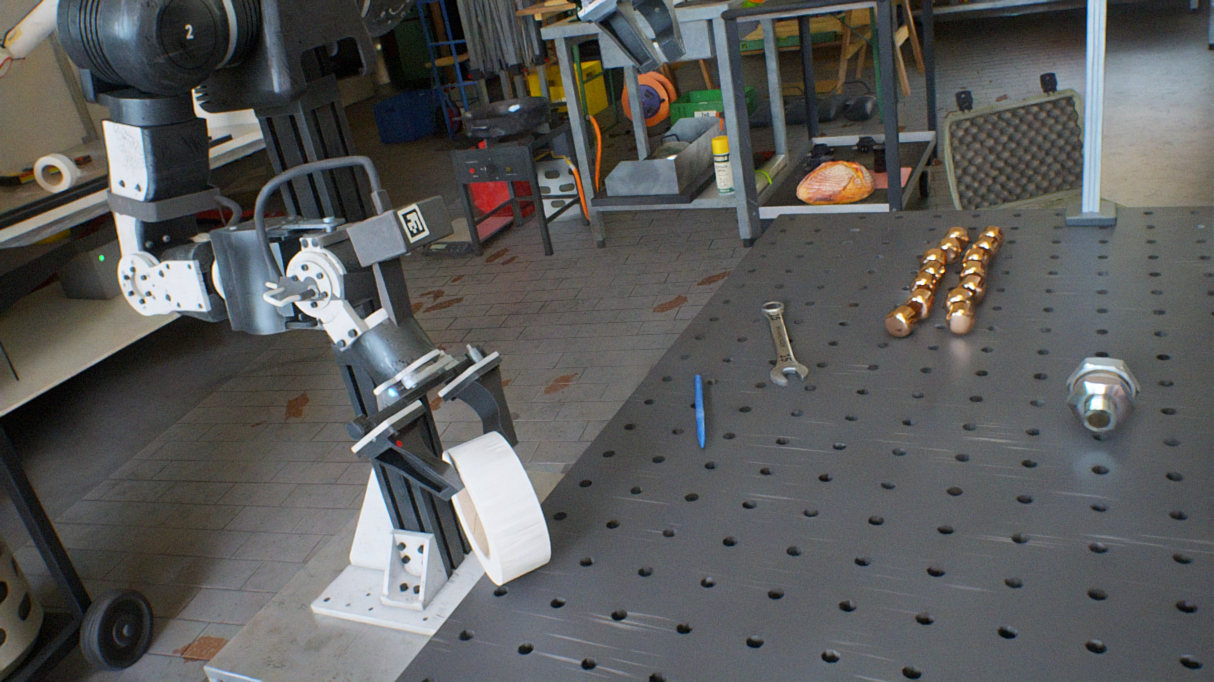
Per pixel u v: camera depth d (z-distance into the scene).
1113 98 4.264
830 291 1.147
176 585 2.071
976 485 0.753
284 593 1.189
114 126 0.782
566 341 2.891
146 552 2.215
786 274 1.221
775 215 2.985
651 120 5.257
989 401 0.861
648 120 5.265
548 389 2.618
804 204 3.051
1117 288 1.019
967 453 0.794
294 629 1.120
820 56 6.483
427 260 3.881
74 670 1.859
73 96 3.830
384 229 0.676
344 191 0.959
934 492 0.755
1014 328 0.979
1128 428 0.784
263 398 2.909
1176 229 1.131
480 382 0.783
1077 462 0.756
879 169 3.194
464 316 3.234
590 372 2.668
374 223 0.678
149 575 2.124
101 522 2.384
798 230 1.362
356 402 1.059
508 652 0.675
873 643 0.621
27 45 2.860
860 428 0.859
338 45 0.973
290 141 0.924
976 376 0.905
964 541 0.695
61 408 3.130
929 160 3.403
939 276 1.082
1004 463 0.772
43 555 1.732
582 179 3.512
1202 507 0.680
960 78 5.157
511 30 5.251
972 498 0.739
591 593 0.718
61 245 1.786
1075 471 0.746
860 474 0.795
